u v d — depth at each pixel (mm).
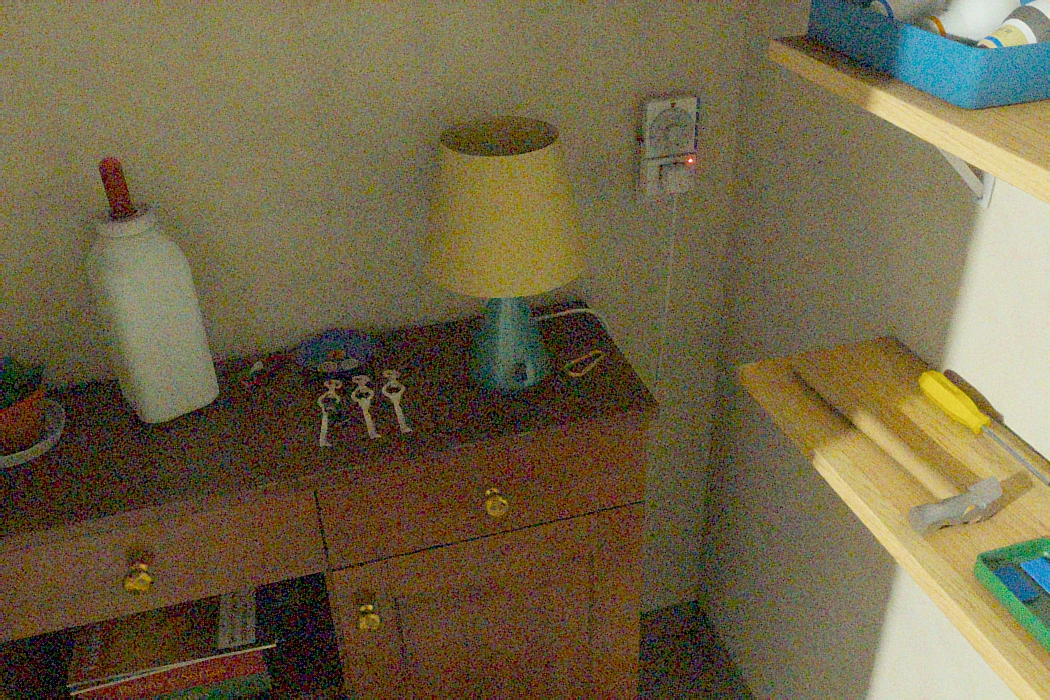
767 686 1666
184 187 1244
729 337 1572
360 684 1351
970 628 768
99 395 1301
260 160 1254
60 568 1120
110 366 1337
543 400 1257
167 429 1230
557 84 1315
